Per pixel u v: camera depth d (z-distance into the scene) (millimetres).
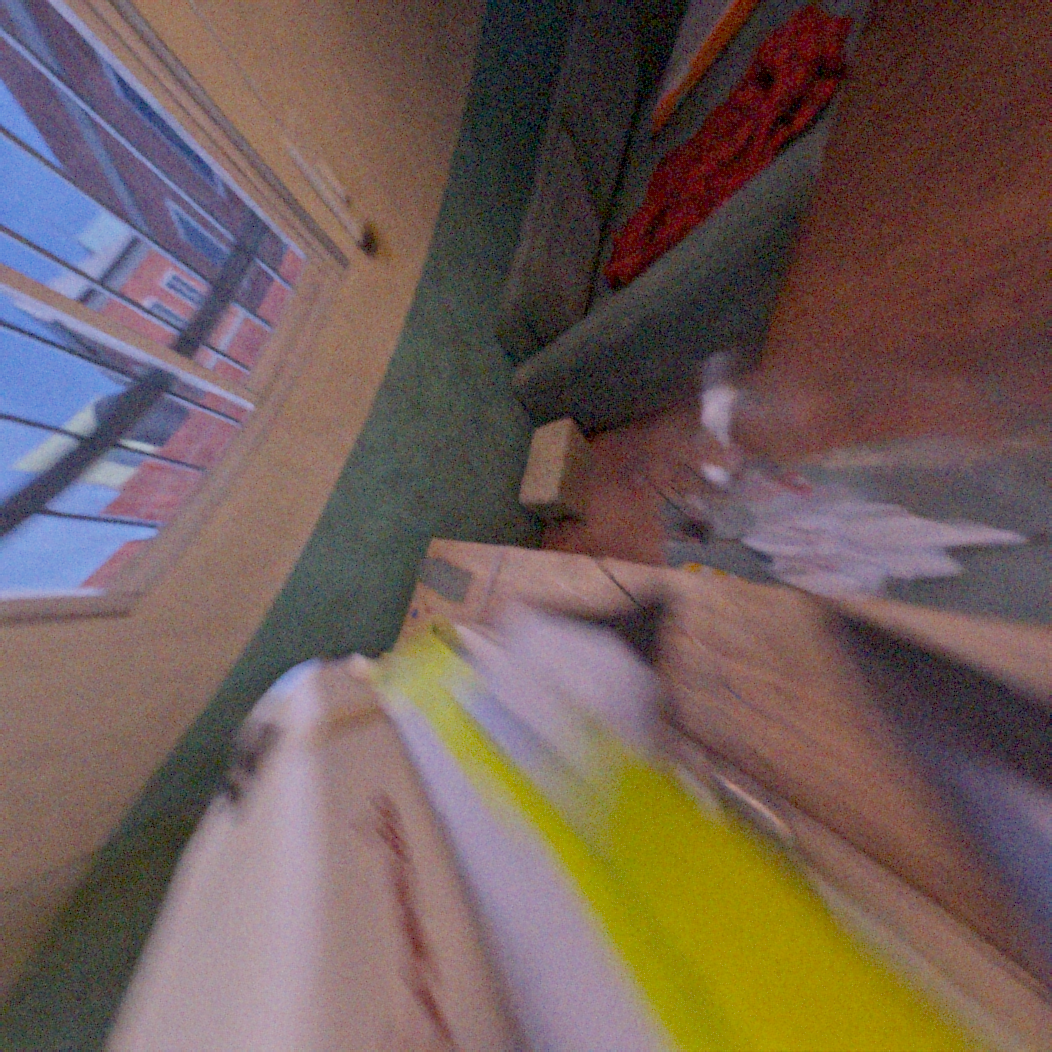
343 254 635
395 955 109
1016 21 951
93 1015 345
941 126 940
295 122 576
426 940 112
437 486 803
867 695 63
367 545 642
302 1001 102
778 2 955
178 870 420
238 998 112
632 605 79
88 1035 338
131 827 456
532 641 67
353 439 620
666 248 801
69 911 399
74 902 405
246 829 168
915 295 805
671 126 1130
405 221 746
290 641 541
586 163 1072
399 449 706
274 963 110
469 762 54
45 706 406
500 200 1039
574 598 336
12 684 394
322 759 165
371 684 228
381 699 214
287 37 606
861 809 185
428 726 65
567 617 76
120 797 446
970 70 961
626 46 1187
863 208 962
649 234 868
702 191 767
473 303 929
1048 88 854
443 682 76
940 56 1022
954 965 140
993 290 743
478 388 948
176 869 421
